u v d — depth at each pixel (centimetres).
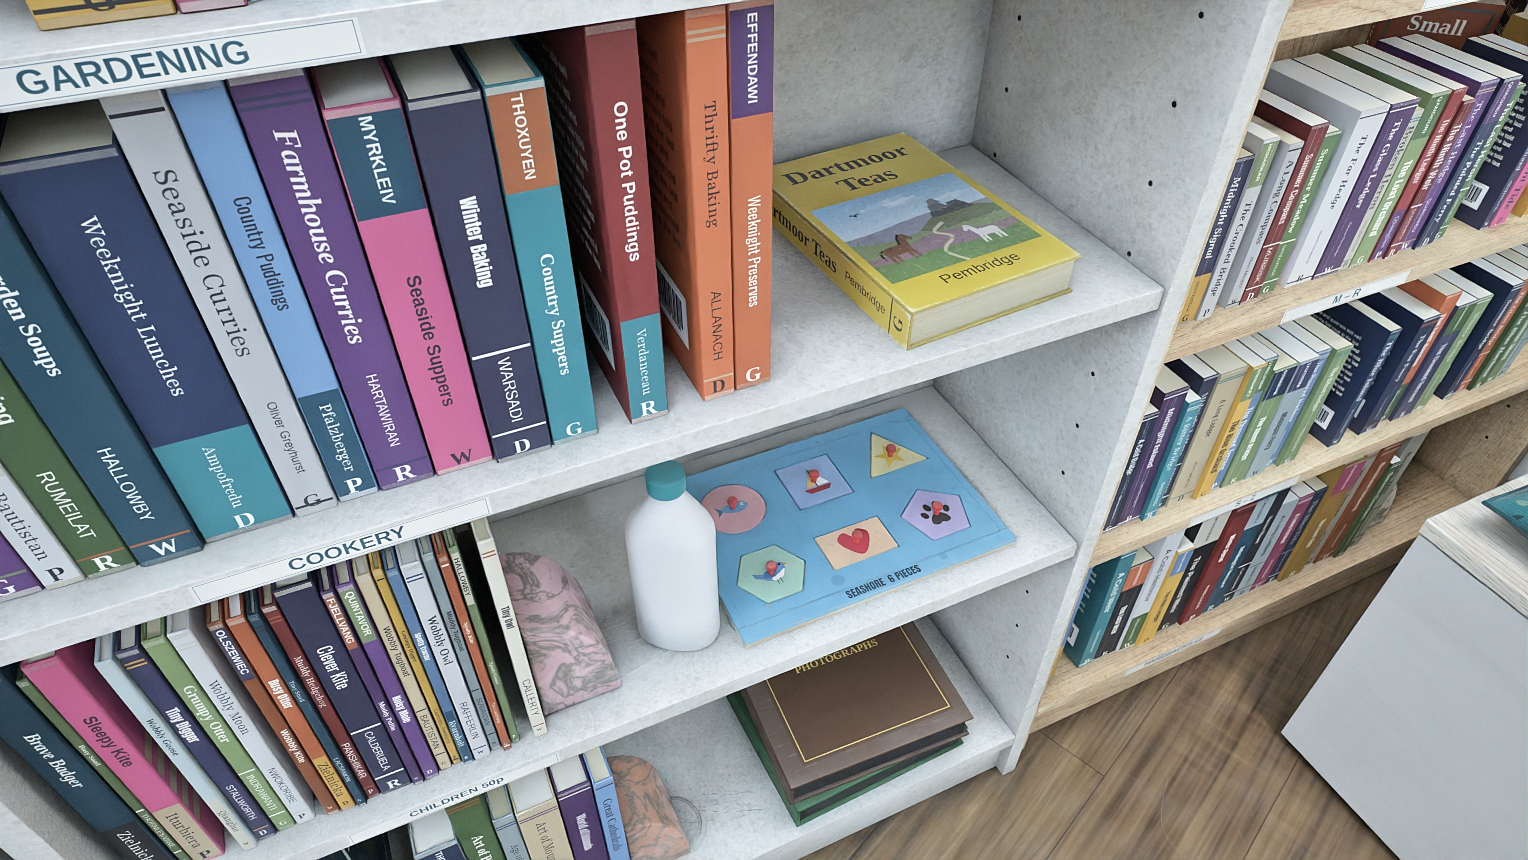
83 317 45.7
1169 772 130.3
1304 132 80.0
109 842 67.7
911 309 68.8
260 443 54.2
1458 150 91.3
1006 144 90.6
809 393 67.2
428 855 85.5
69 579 54.0
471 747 78.6
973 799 127.2
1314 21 68.3
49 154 41.2
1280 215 85.0
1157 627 132.0
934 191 81.5
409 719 73.0
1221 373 98.4
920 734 114.2
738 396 66.9
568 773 91.1
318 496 57.8
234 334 49.3
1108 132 78.1
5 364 45.6
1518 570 98.8
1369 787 121.9
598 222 56.1
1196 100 69.3
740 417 65.4
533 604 77.5
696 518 78.3
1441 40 104.6
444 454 60.0
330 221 48.0
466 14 42.2
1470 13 102.2
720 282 60.5
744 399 66.6
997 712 125.5
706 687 85.4
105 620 53.6
